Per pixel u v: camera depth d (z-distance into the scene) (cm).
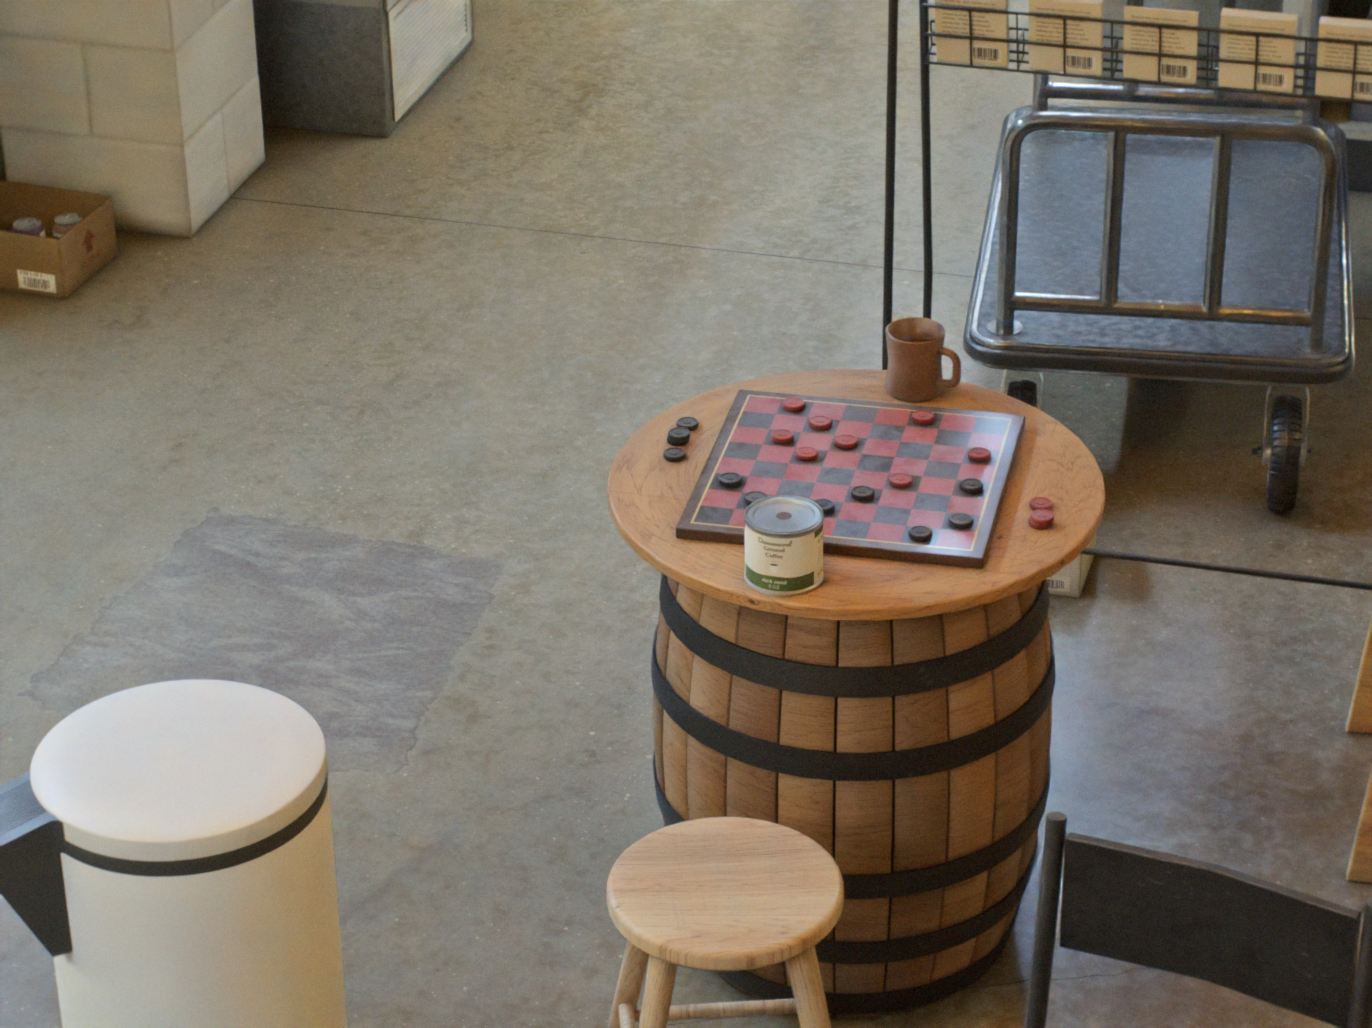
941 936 452.9
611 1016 436.3
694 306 656.9
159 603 560.0
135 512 587.3
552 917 481.9
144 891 383.5
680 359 636.8
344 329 649.7
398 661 543.2
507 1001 465.0
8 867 384.8
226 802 385.0
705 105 746.2
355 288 665.7
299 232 689.3
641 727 525.3
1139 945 357.3
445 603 559.0
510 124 737.9
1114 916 356.8
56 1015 463.4
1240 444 604.6
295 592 562.7
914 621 429.3
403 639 549.1
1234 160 643.2
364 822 503.4
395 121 733.9
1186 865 350.2
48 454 606.4
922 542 427.6
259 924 389.6
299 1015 399.9
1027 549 428.9
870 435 453.0
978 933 457.6
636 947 426.8
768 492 439.5
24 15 672.8
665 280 667.3
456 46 767.3
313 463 602.3
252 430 613.6
